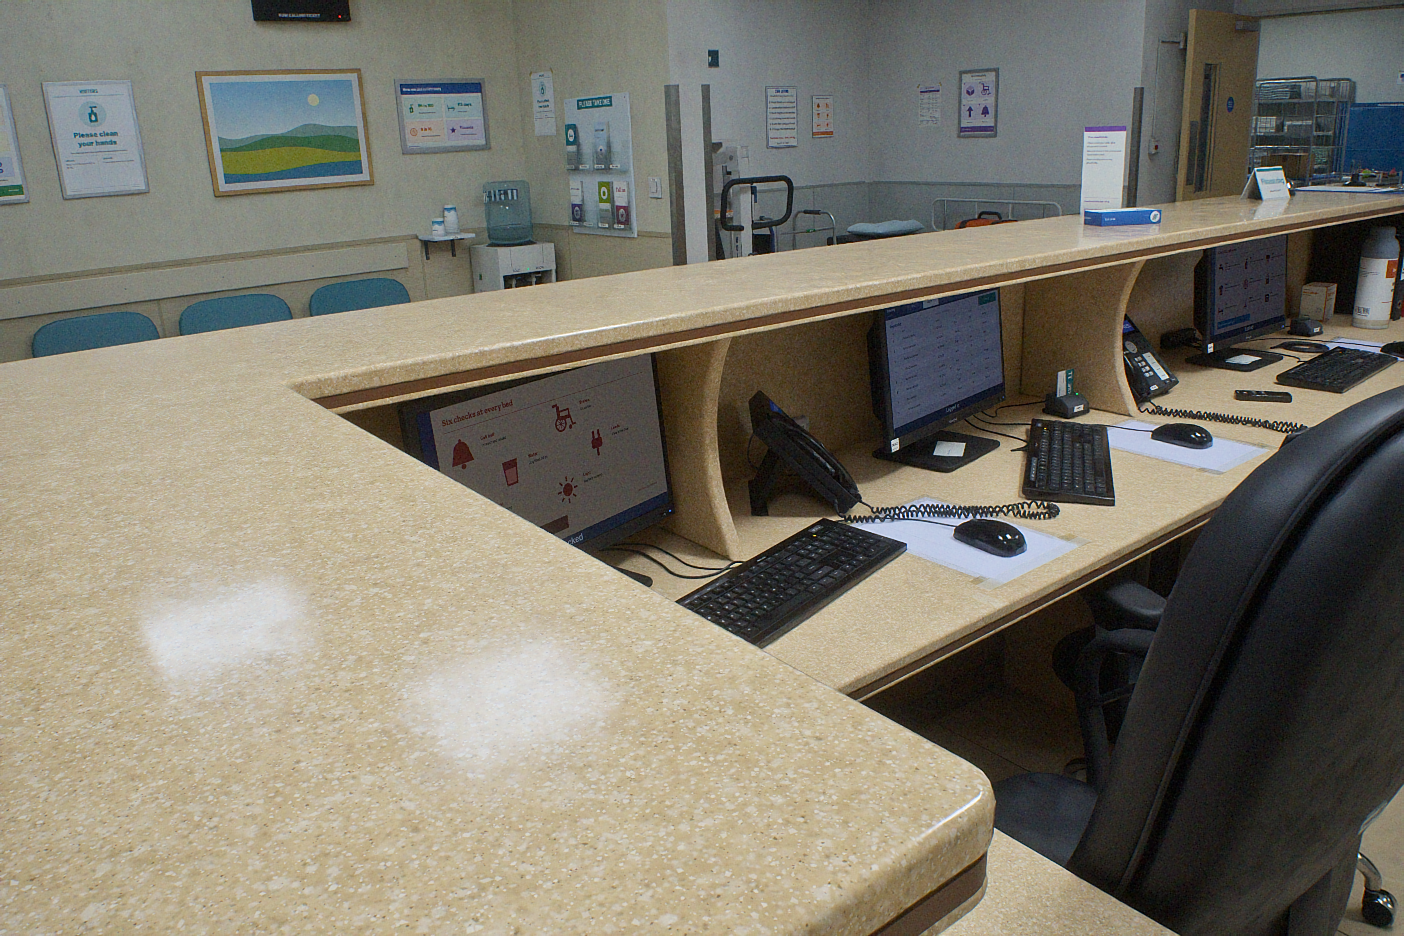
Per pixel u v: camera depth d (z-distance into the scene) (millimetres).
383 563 554
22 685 435
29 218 3899
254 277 4465
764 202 7463
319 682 431
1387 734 803
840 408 2034
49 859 323
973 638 1329
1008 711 2504
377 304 4710
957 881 336
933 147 7490
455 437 1219
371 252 4764
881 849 316
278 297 4446
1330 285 3100
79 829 338
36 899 304
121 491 695
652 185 4298
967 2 6972
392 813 343
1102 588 1570
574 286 1584
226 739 390
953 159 7371
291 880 312
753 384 1877
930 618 1325
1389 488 679
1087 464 1824
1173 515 1628
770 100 7281
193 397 965
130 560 572
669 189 4233
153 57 4040
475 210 5053
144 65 4027
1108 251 1874
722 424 1852
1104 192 2380
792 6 7227
